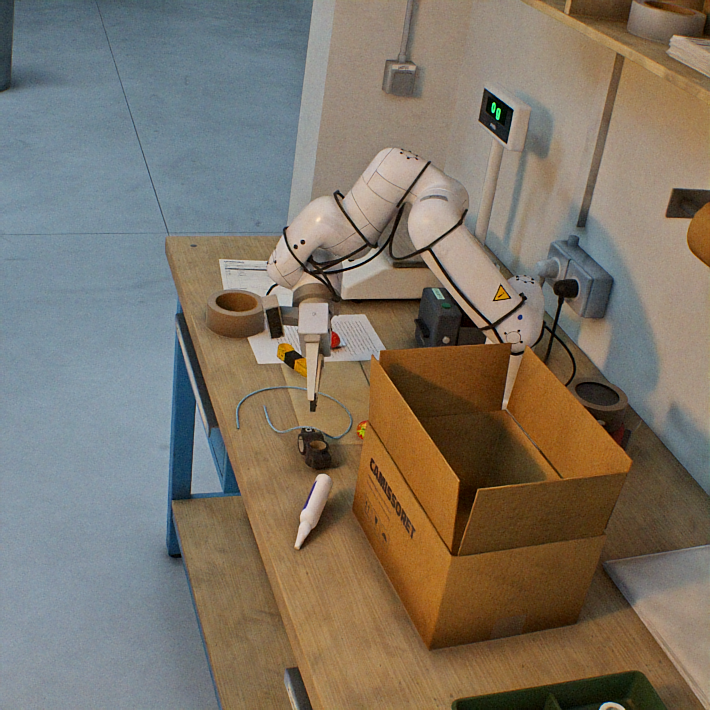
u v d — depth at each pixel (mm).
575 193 2103
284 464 1658
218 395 1805
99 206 4659
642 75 1888
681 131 1785
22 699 2243
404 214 2353
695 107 1741
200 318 2033
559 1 1733
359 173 2732
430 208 1528
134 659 2403
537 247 2315
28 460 3001
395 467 1412
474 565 1284
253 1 9027
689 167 1769
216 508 2619
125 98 6110
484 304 1556
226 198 4920
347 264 2202
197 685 2362
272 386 1853
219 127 5825
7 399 3254
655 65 1404
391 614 1394
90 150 5270
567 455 1421
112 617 2511
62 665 2351
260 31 8021
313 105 2681
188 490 2627
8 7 5754
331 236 1644
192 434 2543
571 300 2067
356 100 2624
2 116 5589
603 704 1230
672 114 1807
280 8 8889
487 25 2501
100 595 2570
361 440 1743
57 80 6285
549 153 2243
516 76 2371
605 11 1639
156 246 4367
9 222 4398
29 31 7291
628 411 1939
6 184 4758
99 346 3609
